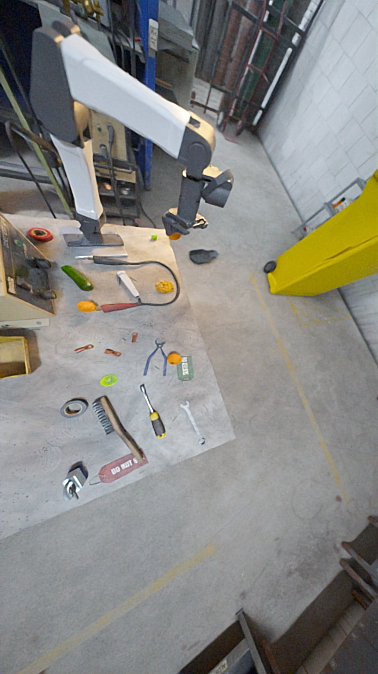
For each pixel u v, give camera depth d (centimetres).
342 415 190.9
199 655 100.6
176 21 118.6
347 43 193.2
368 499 170.3
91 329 54.8
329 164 233.9
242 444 144.9
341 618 130.2
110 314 58.1
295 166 273.9
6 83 84.3
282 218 268.0
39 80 23.8
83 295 57.0
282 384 176.3
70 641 87.1
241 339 175.8
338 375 207.3
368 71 184.4
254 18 204.8
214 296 180.3
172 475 122.1
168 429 53.8
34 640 83.7
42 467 42.2
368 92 187.9
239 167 269.8
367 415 203.9
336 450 174.7
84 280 53.8
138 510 110.5
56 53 21.5
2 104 158.5
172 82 160.9
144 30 101.5
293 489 148.1
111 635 92.0
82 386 49.6
